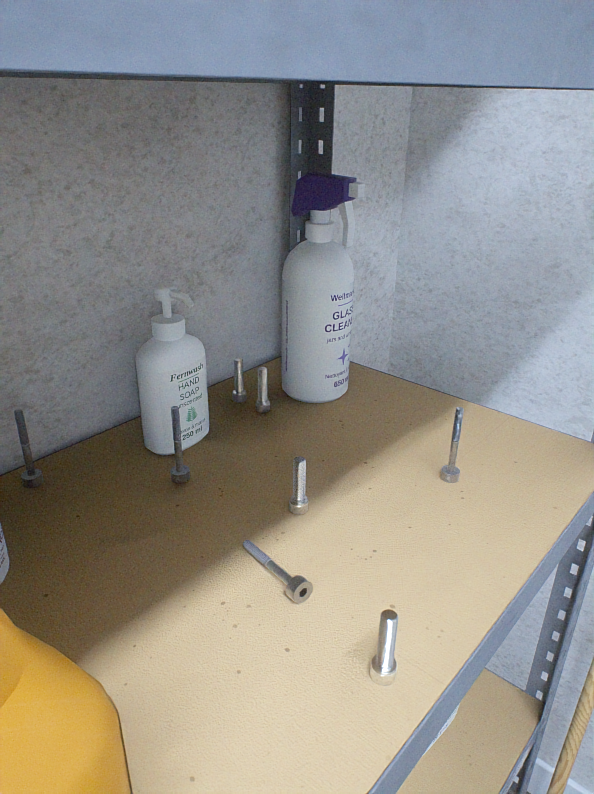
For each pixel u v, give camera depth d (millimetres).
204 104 688
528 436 704
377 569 505
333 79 147
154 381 610
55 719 215
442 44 177
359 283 1030
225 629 447
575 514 580
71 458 645
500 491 607
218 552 520
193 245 736
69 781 203
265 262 841
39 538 531
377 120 934
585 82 268
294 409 752
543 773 1261
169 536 537
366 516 567
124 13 103
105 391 703
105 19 101
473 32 187
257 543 531
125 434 691
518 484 618
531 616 1167
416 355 1140
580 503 592
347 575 499
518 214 936
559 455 669
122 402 726
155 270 705
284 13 129
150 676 410
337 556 518
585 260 895
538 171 897
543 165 890
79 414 686
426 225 1040
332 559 515
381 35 155
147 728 377
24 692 217
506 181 931
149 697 396
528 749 820
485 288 1009
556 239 912
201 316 781
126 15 104
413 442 687
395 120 969
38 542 527
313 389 753
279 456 656
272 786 348
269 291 865
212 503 580
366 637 443
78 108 581
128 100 617
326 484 612
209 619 455
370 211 992
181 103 665
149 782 348
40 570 497
